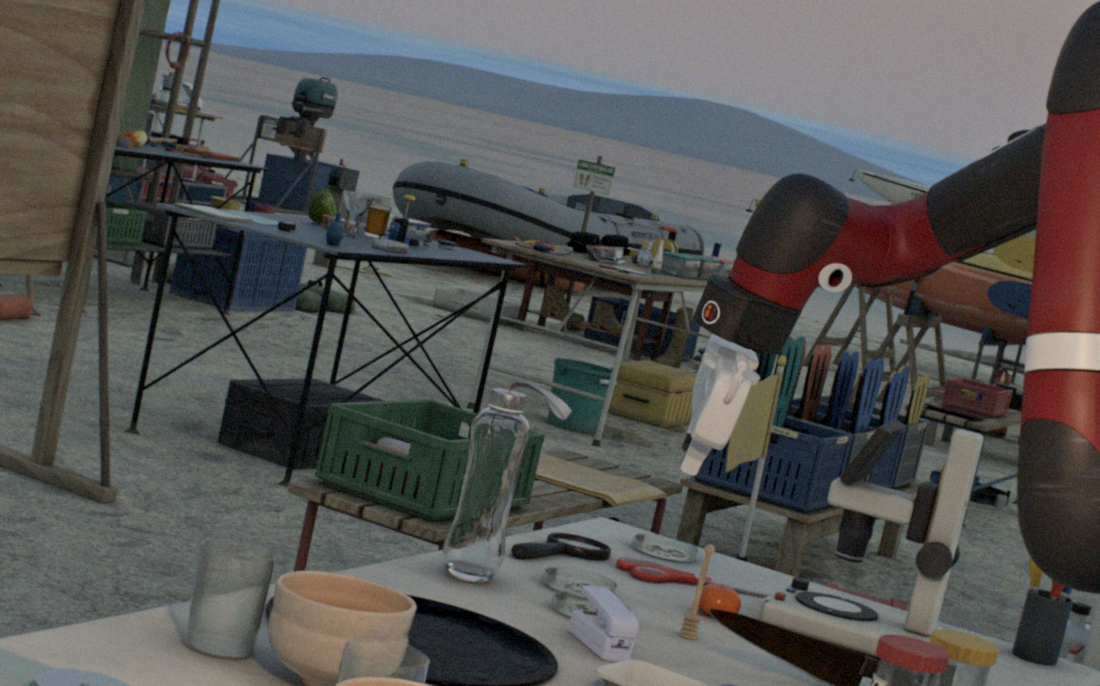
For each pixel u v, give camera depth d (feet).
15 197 16.704
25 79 16.441
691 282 27.912
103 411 17.419
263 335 30.457
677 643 7.133
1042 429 5.254
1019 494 5.337
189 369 25.701
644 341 38.331
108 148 17.416
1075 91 5.404
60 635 5.596
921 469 31.914
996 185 6.243
